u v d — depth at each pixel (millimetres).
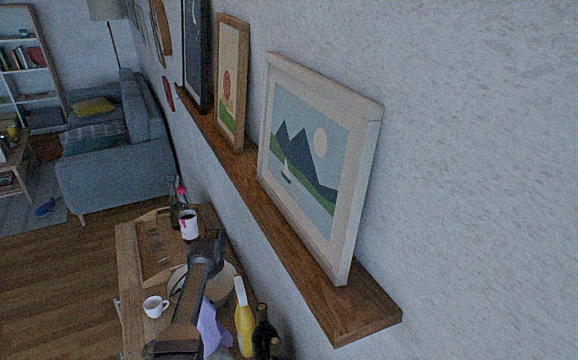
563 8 253
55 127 5254
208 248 932
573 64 254
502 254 340
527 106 288
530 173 298
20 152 3712
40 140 5065
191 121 2031
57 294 2709
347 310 516
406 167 435
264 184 777
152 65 3593
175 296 1420
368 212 537
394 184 464
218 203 1827
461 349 422
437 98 368
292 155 657
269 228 652
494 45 301
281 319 1170
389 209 487
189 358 737
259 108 891
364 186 487
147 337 1343
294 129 642
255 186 802
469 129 342
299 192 644
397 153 445
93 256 3034
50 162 4480
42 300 2670
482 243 358
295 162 649
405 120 418
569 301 294
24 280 2847
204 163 1952
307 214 623
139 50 5023
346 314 511
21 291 2755
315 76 558
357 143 469
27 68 4903
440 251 415
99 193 3220
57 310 2586
